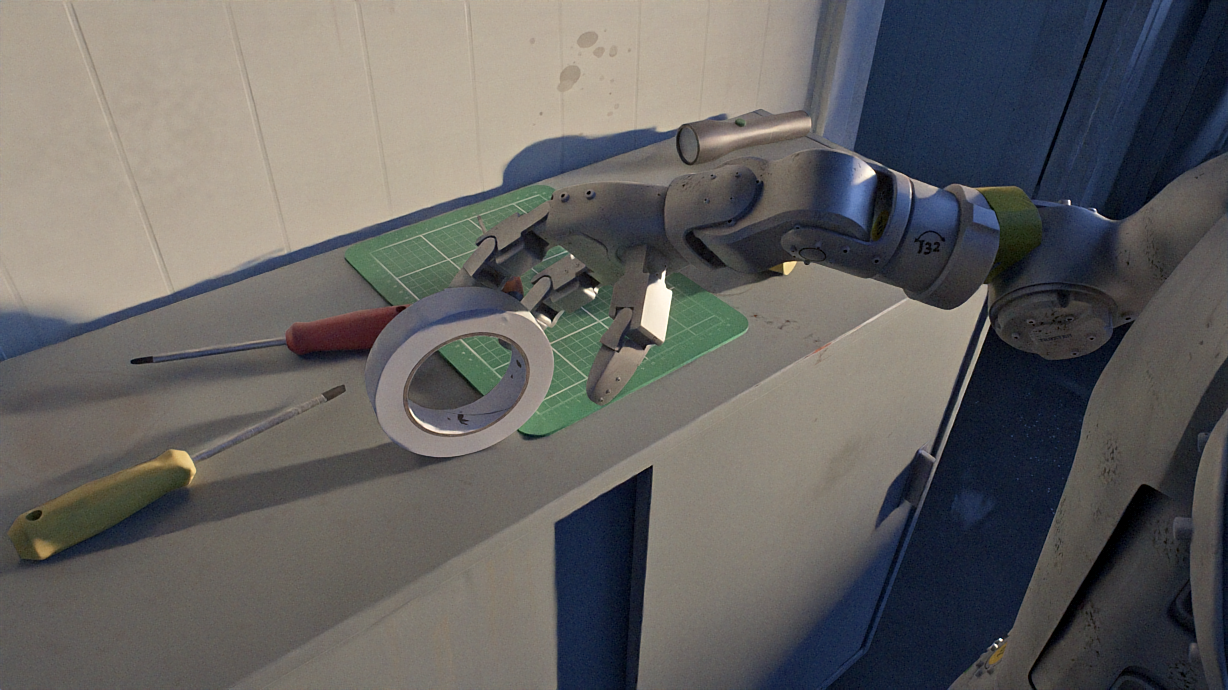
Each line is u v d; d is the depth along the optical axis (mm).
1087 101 1859
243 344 627
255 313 679
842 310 717
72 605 466
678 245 490
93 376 613
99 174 624
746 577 832
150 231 669
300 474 549
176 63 621
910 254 449
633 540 690
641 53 908
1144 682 281
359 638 524
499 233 541
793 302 723
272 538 508
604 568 682
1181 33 1928
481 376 626
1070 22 1785
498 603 607
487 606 599
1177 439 232
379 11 700
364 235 799
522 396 561
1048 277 444
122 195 642
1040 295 446
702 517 701
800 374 679
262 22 645
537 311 590
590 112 903
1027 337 473
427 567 497
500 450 573
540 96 850
